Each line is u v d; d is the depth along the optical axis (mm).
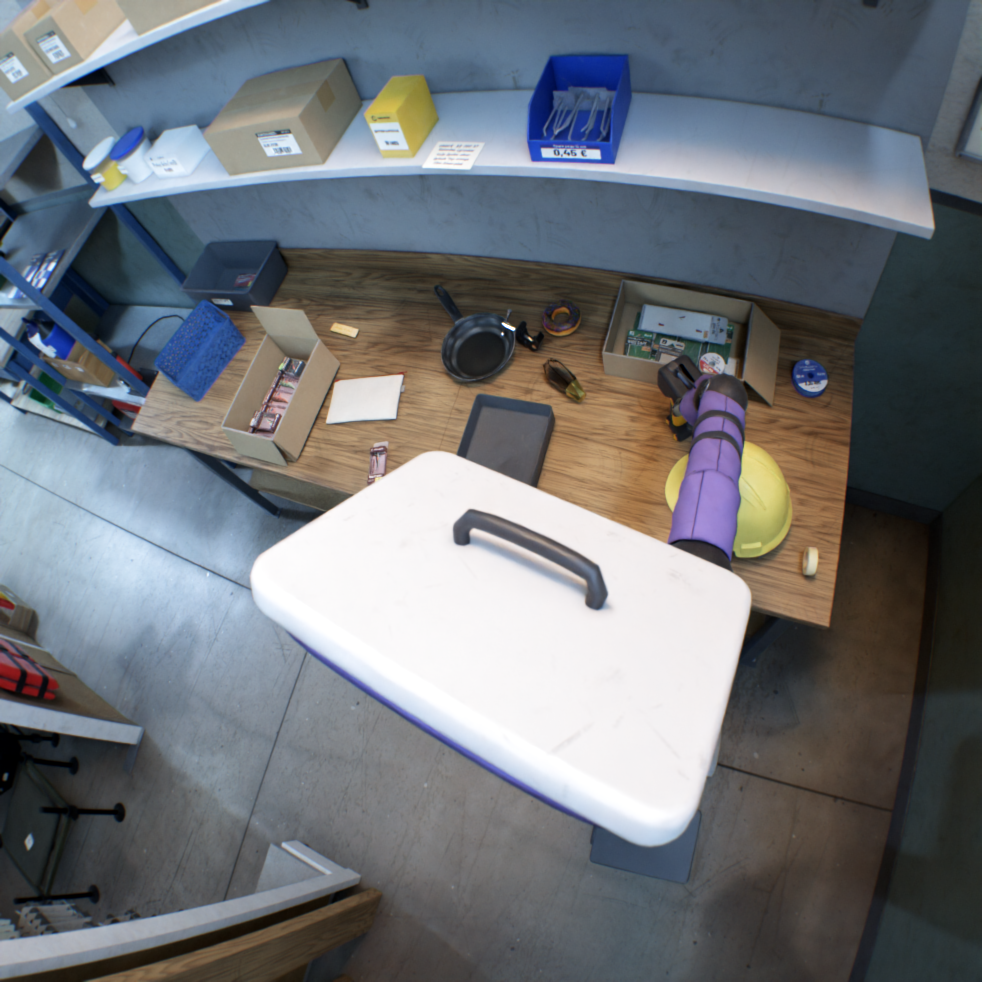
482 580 386
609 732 293
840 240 1038
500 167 950
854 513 1918
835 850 1551
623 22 827
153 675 2442
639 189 1153
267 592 353
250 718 2242
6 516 3219
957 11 549
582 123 936
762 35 748
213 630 2439
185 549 2647
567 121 920
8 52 927
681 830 262
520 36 918
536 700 306
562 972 1634
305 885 1618
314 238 1705
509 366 1481
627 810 259
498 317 1504
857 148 778
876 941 1321
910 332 1163
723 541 634
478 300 1591
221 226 1785
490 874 1813
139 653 2507
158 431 1765
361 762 2066
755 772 1717
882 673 1703
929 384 1270
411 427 1491
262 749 2180
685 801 261
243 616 2423
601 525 460
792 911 1520
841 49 704
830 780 1636
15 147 1446
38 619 2792
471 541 421
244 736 2219
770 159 809
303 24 1004
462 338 1546
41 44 907
